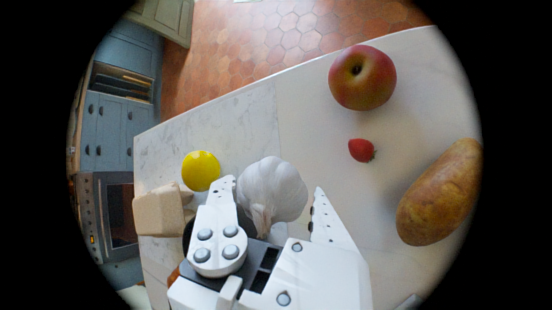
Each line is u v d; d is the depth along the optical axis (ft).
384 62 0.446
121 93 6.212
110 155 5.381
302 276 0.186
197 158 0.837
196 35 6.250
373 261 0.593
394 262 0.558
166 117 6.978
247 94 0.914
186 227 0.711
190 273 0.197
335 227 0.286
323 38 3.772
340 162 0.671
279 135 0.810
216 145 1.017
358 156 0.572
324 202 0.357
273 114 0.828
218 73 5.461
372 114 0.619
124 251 5.195
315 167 0.719
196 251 0.194
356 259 0.203
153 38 6.934
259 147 0.862
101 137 5.163
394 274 0.554
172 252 1.235
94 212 4.745
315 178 0.718
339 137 0.676
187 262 0.210
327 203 0.354
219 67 5.454
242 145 0.918
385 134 0.595
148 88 6.854
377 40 0.610
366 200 0.619
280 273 0.189
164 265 1.301
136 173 1.591
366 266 0.209
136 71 6.289
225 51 5.355
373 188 0.609
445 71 0.496
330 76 0.536
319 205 0.347
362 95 0.488
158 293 1.382
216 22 5.692
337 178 0.674
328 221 0.301
